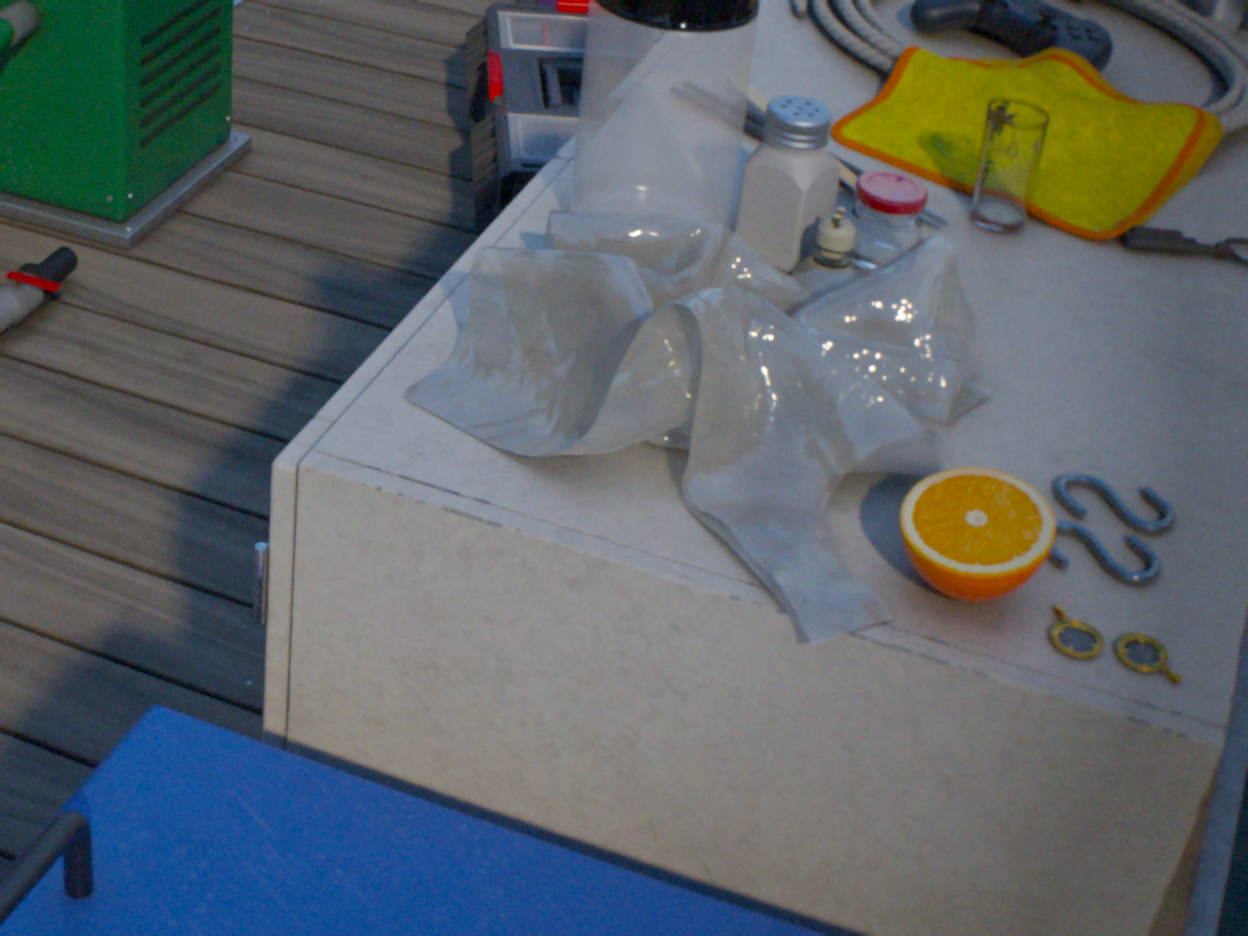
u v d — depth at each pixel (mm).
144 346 2720
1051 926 1007
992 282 1272
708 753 1059
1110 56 1535
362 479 1082
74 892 995
